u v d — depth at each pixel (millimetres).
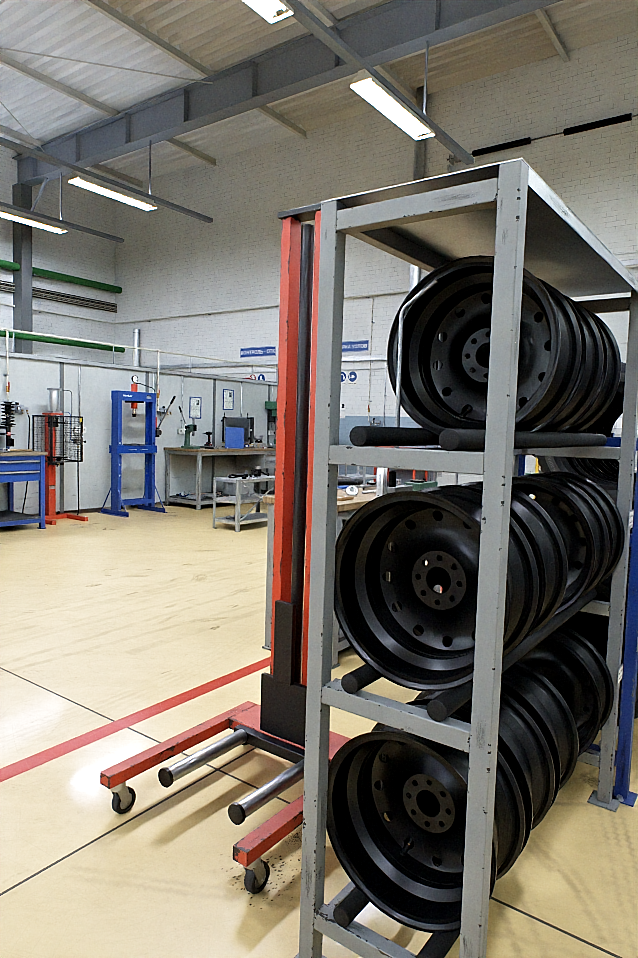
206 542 6719
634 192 9054
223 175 13612
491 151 10089
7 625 3852
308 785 1433
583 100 9392
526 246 1613
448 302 1608
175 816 2037
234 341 13639
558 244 1588
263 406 11264
